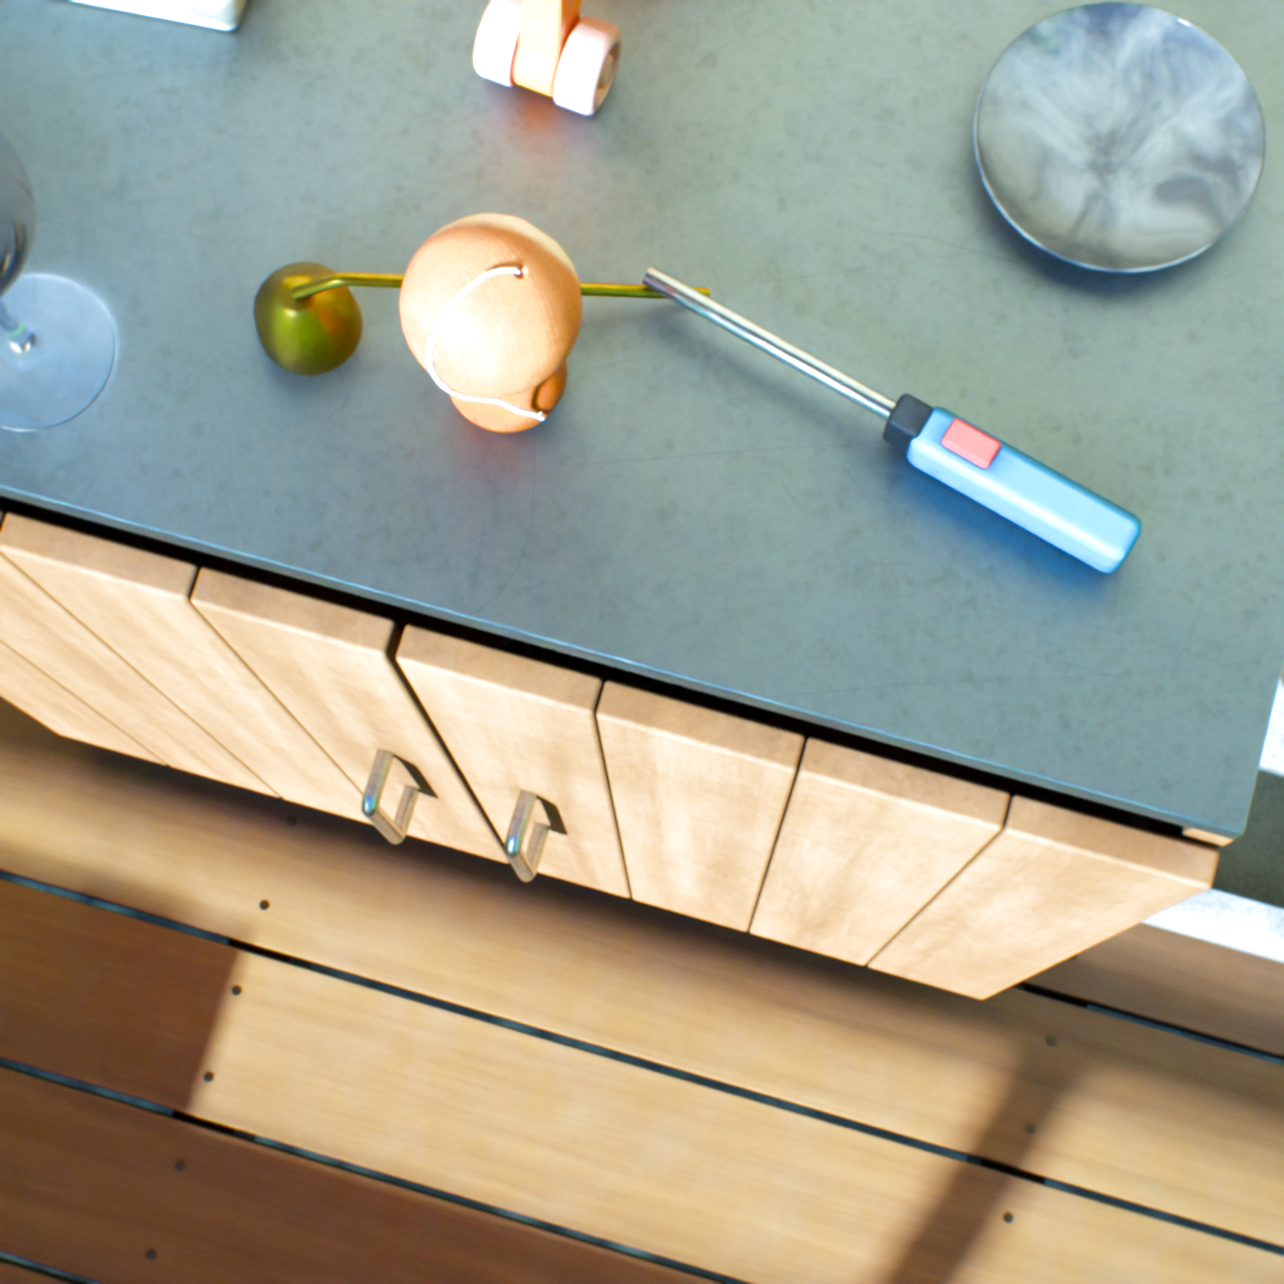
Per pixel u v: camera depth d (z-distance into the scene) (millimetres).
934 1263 1673
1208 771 925
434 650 973
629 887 1622
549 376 930
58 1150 1700
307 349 947
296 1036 1716
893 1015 1713
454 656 972
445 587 946
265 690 1174
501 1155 1694
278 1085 1708
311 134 993
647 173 986
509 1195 1688
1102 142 981
